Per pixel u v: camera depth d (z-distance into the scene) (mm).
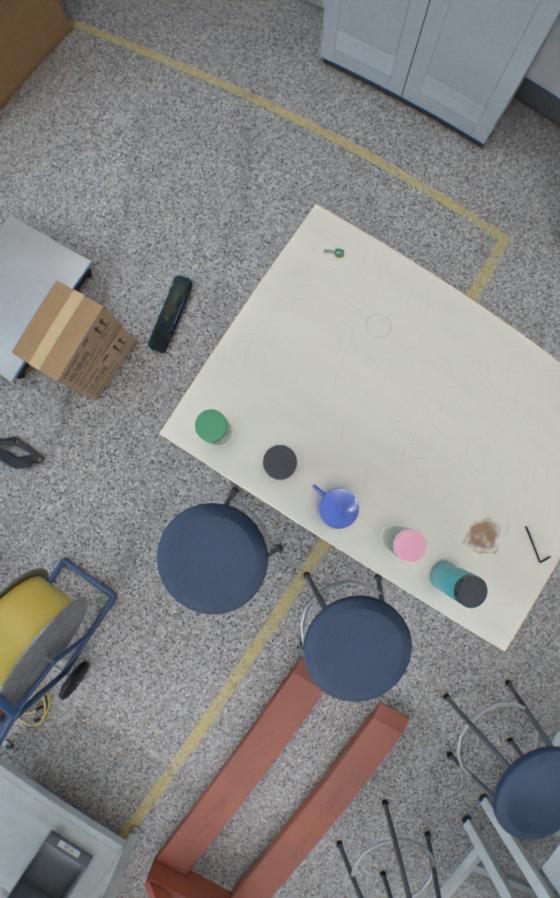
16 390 1786
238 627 1732
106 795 1693
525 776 1161
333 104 1852
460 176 1830
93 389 1702
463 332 1039
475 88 1539
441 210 1820
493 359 1036
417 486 1021
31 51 1794
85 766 1701
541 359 1035
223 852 1677
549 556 1006
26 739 1707
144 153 1841
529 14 1158
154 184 1832
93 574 1745
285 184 1828
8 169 1844
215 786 1613
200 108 1853
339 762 1621
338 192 1826
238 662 1725
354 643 1286
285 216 1820
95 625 1683
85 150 1845
